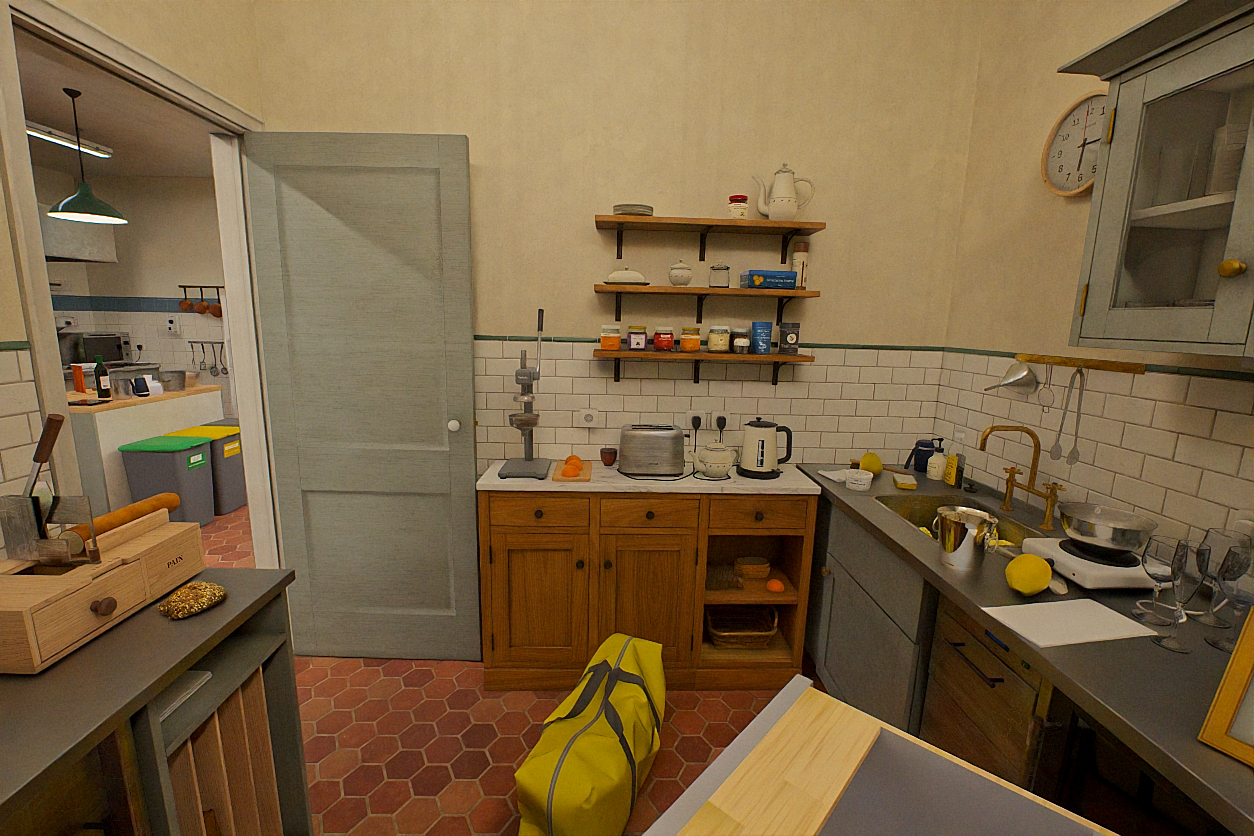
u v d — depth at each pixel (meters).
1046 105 1.805
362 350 2.129
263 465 2.248
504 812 1.650
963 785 0.873
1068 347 1.710
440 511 2.254
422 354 2.132
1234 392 1.235
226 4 1.874
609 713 1.594
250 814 1.231
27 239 1.232
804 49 2.117
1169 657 1.025
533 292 2.254
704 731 2.005
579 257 2.235
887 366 2.361
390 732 1.957
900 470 2.292
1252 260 0.946
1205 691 0.927
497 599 2.131
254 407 2.213
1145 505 1.444
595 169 2.173
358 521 2.261
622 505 2.077
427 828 1.589
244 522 3.873
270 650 1.253
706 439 2.392
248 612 1.136
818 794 0.814
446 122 2.121
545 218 2.202
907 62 2.139
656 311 2.286
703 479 2.135
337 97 2.090
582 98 2.123
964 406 2.210
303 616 2.338
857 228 2.252
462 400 2.163
